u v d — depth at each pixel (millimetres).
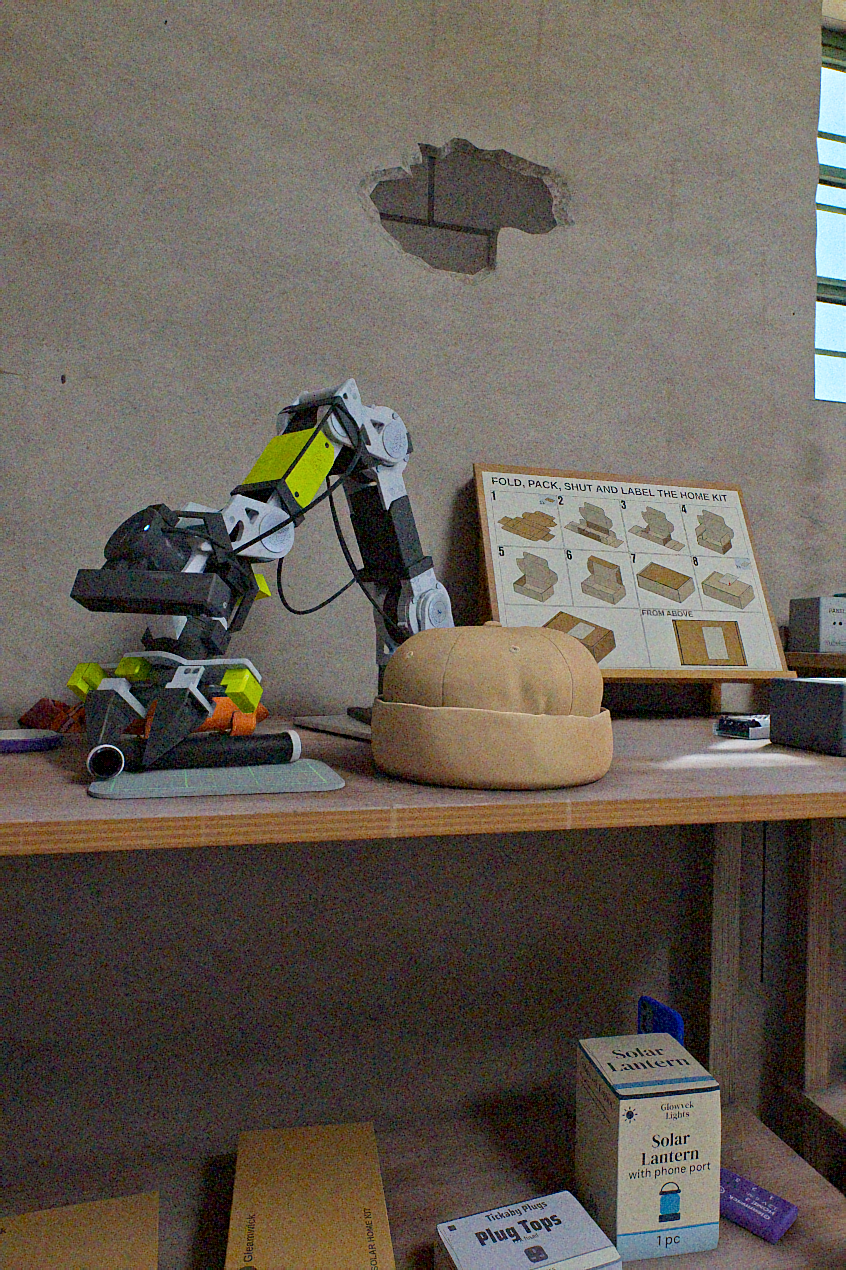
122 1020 1062
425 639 657
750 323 1313
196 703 639
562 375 1226
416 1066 1166
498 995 1199
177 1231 930
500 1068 1199
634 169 1258
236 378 1099
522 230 1226
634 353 1258
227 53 1096
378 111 1152
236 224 1099
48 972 1038
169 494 1076
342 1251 804
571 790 610
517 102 1208
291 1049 1119
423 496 1169
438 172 1191
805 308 1341
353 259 1141
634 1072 944
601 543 1150
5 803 524
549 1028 1220
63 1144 1043
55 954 1040
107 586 640
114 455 1057
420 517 1168
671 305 1275
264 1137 982
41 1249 798
